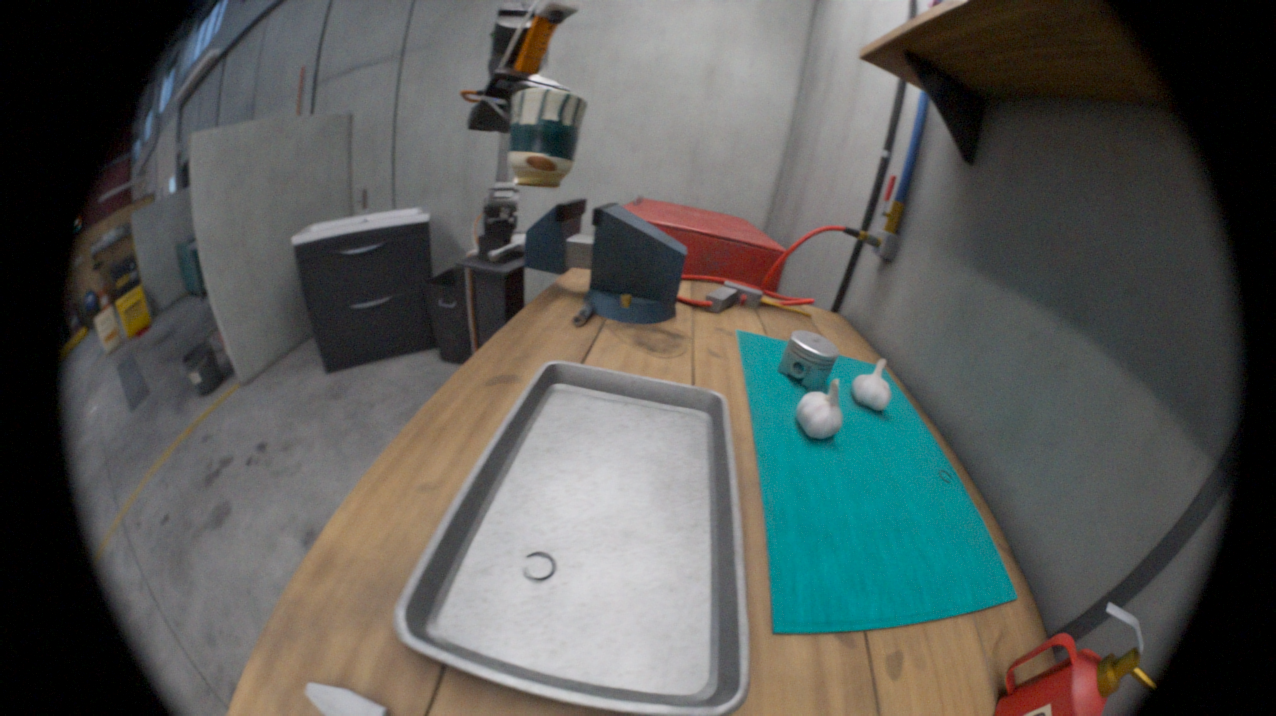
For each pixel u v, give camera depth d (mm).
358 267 1356
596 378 364
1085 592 104
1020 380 286
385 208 1814
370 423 1292
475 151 1619
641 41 1247
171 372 877
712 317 620
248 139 699
